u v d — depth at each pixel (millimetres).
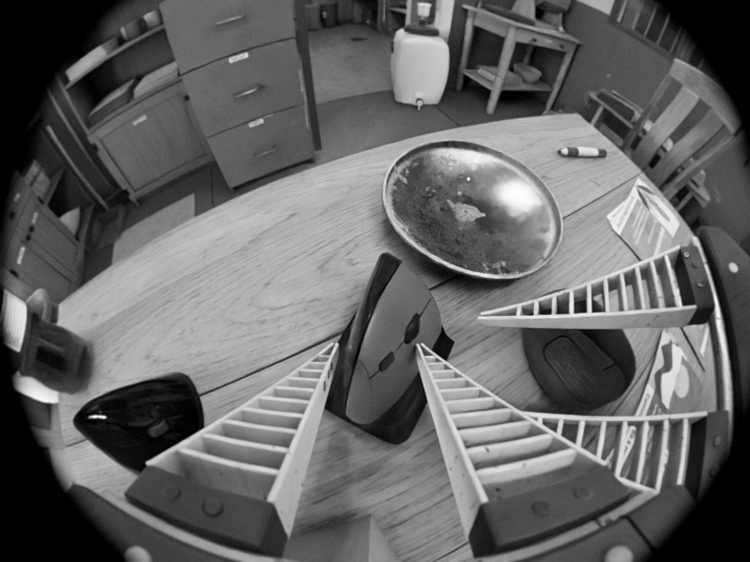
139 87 758
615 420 73
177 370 179
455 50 1641
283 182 280
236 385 179
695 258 78
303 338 201
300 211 260
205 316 204
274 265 230
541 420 92
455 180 280
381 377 135
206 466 52
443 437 82
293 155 1246
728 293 57
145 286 213
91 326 185
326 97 1767
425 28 1312
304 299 216
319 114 1634
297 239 244
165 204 1232
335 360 143
